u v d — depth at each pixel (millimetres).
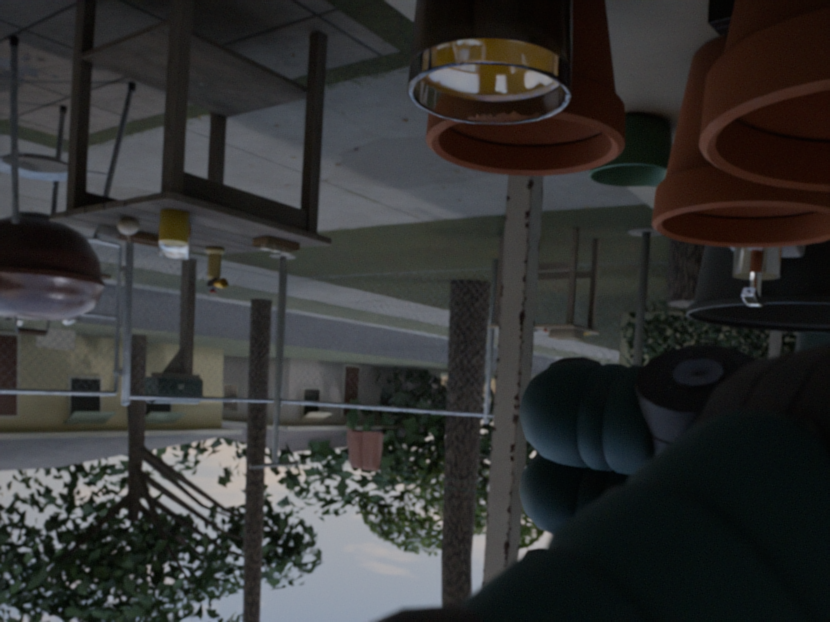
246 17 2084
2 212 4746
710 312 975
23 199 4380
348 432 6130
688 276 4185
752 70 278
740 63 285
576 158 474
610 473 106
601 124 396
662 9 456
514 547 1712
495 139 485
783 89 266
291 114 2862
